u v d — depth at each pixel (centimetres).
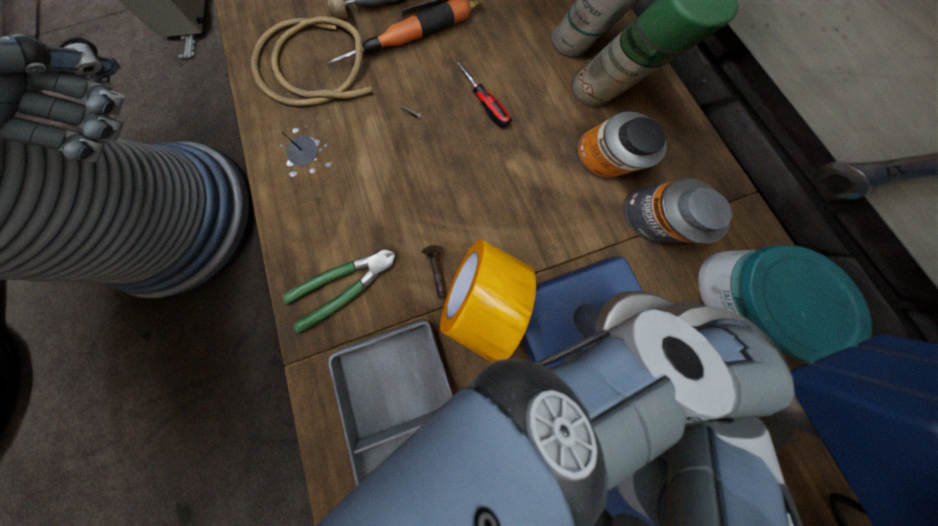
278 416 114.1
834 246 40.4
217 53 161.2
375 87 52.6
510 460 7.6
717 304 39.3
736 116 46.4
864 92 33.0
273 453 110.9
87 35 167.4
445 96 51.7
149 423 114.8
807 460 36.4
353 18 56.9
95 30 168.2
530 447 7.9
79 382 119.5
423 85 52.4
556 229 44.9
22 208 64.8
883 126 32.5
